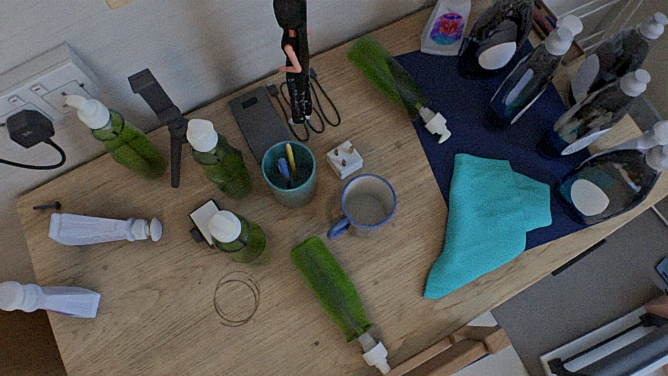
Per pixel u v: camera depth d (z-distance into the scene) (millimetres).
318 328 625
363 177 602
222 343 618
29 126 497
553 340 1315
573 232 669
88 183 692
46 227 669
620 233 1422
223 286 643
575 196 626
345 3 699
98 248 659
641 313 1323
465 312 632
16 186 681
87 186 690
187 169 700
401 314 632
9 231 788
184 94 705
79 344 614
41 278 643
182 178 695
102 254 656
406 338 621
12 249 854
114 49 542
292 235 667
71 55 487
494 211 663
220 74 706
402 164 704
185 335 621
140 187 690
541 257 657
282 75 754
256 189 690
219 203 683
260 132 711
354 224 582
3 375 885
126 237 625
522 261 656
